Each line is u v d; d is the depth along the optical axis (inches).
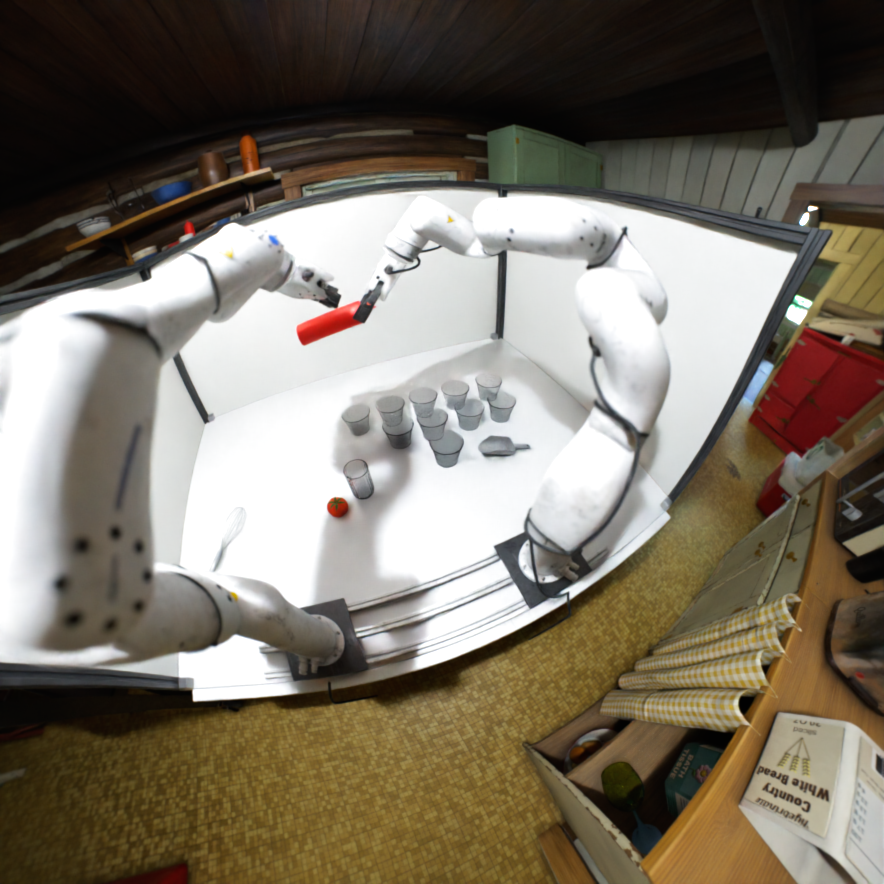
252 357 41.57
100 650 3.23
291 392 47.54
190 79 14.57
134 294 4.98
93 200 22.48
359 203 32.75
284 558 26.28
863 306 35.09
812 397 50.38
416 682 38.75
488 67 23.13
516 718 31.83
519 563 24.50
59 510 2.07
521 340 51.81
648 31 11.44
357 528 29.17
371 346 49.72
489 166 54.43
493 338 56.71
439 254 42.97
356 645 19.47
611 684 32.97
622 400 10.99
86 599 2.16
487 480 33.02
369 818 18.92
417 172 52.79
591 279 9.05
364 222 35.19
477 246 18.23
